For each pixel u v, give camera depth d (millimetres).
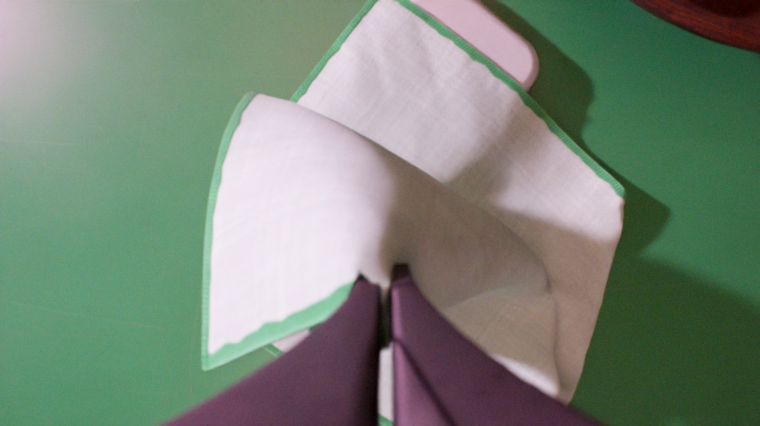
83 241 277
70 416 283
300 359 71
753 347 262
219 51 268
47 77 273
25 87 274
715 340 263
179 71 270
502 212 262
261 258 131
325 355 72
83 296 279
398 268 108
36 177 277
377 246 107
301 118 181
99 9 270
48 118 275
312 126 174
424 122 252
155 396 280
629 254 263
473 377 66
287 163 154
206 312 145
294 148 160
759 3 217
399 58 250
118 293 277
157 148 272
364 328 81
